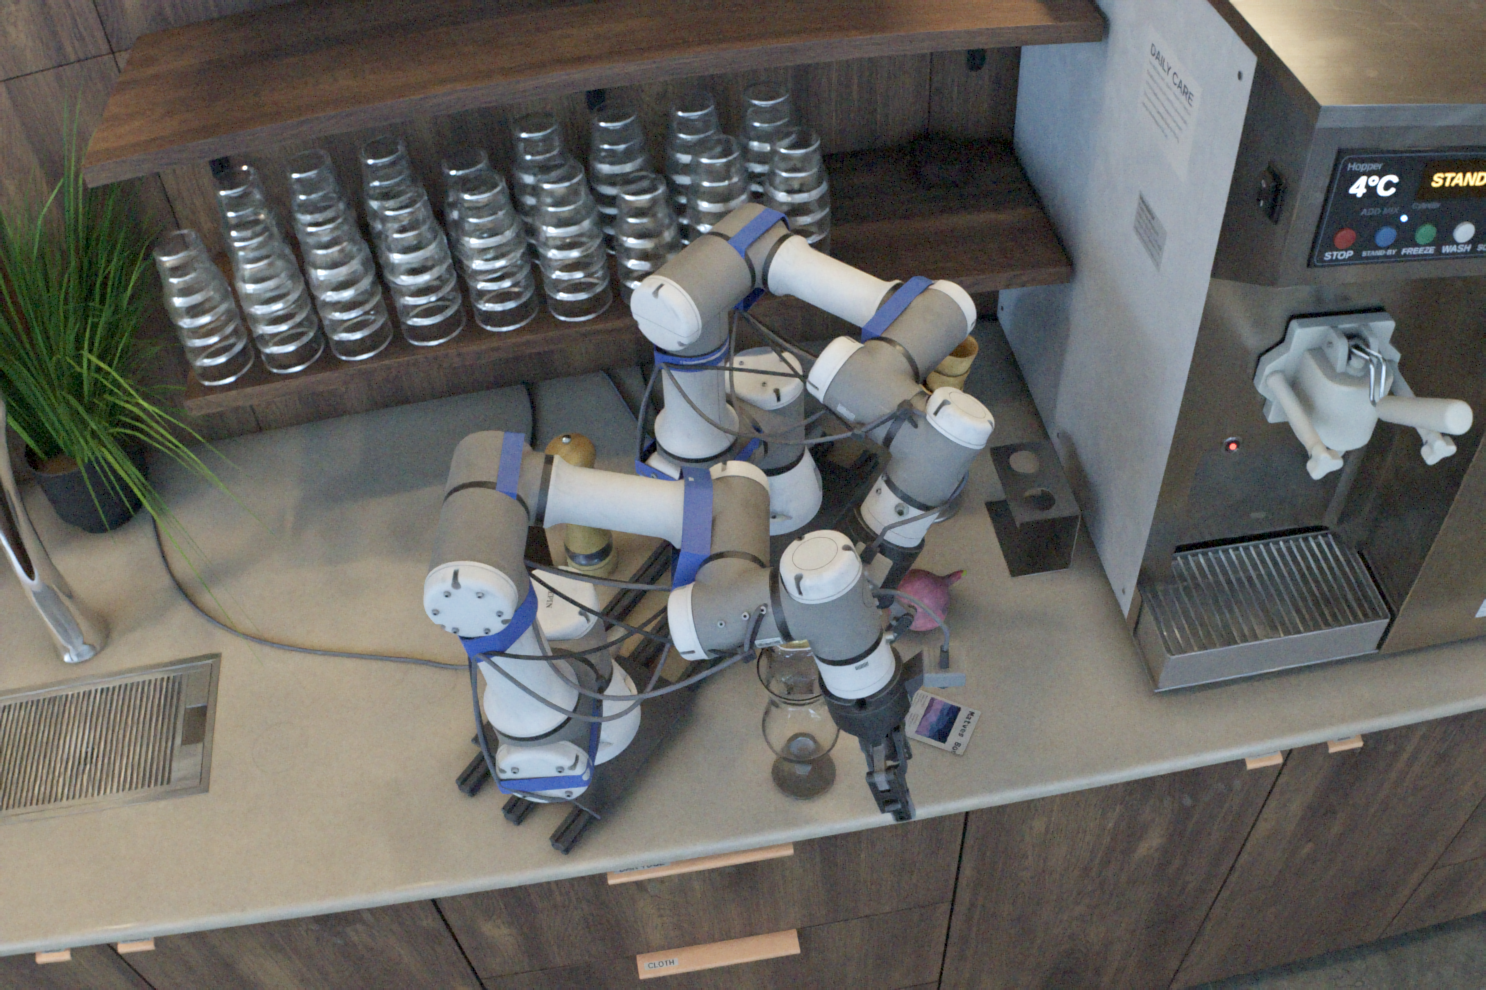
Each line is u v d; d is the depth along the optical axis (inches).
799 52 46.98
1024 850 62.09
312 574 63.61
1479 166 36.59
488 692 47.08
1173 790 60.29
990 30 47.49
